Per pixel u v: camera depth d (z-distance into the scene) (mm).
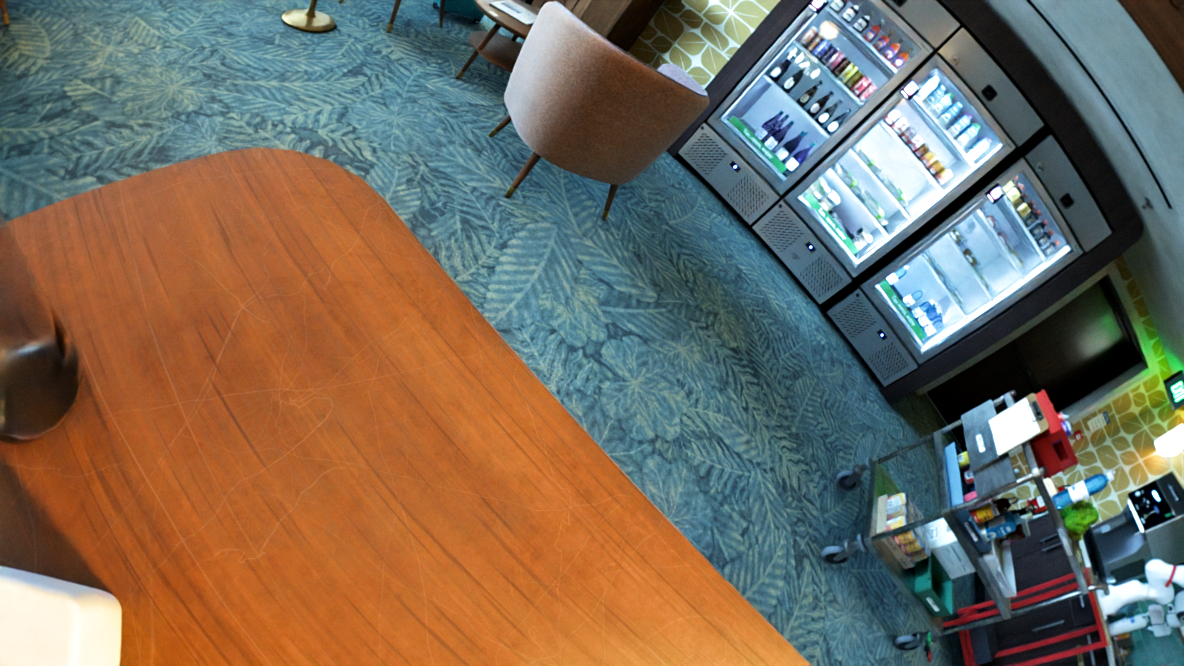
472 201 1630
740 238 2894
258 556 94
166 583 76
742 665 149
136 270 110
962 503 1126
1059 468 991
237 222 142
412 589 112
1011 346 3023
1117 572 1480
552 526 147
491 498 142
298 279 146
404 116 1713
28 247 85
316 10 1865
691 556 169
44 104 769
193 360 110
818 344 2666
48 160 733
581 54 1281
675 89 1368
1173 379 1654
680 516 1319
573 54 1296
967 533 1194
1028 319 2067
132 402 93
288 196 161
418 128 1714
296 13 1713
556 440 169
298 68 1532
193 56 1242
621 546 156
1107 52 903
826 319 3015
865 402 2636
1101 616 1033
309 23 1721
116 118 932
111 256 106
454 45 2378
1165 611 1086
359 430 131
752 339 2188
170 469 91
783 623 1272
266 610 88
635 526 165
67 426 77
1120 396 2233
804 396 2179
